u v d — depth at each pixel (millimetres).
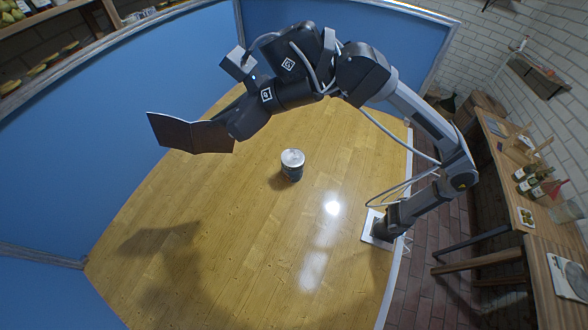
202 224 655
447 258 1159
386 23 643
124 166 651
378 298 499
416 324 928
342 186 736
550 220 551
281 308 499
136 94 597
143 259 569
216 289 529
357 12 662
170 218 666
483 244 1133
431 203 370
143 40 526
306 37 186
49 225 404
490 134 902
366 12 645
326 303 503
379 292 509
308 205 695
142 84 603
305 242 618
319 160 810
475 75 1540
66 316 295
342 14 696
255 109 270
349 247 601
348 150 839
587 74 538
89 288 463
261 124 284
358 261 572
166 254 586
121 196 671
